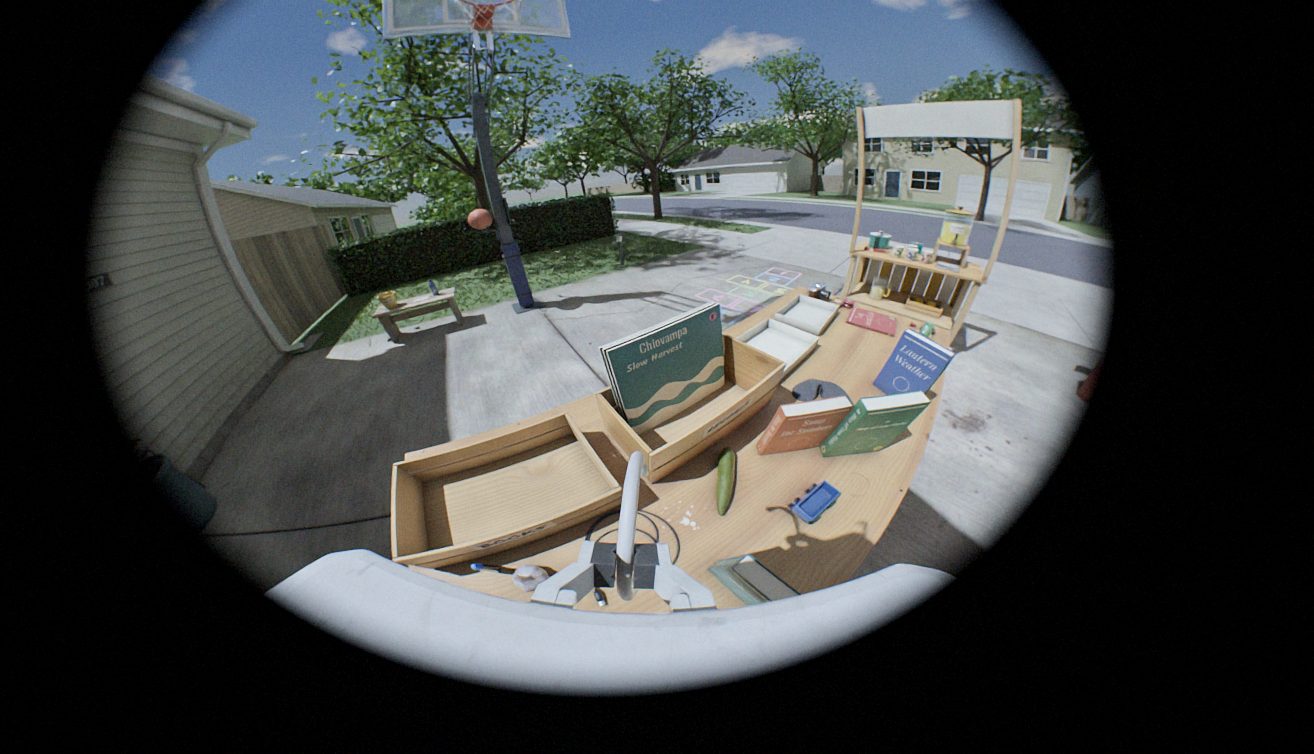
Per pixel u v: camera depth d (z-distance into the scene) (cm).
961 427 56.7
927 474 47.3
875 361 58.8
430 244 458.4
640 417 53.5
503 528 31.6
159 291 62.2
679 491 38.6
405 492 32.7
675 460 40.4
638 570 5.3
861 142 114.7
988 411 53.8
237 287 145.5
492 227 508.5
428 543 26.0
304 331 258.0
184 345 74.1
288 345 197.6
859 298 153.5
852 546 17.0
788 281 270.2
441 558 21.0
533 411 140.6
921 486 44.2
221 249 128.7
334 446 99.7
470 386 165.4
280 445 88.3
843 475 31.3
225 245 132.9
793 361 64.6
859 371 57.4
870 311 82.9
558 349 205.0
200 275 103.3
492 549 25.5
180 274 82.7
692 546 26.4
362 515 61.9
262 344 159.6
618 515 34.9
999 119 41.9
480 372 181.3
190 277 92.6
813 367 65.0
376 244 410.1
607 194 598.7
